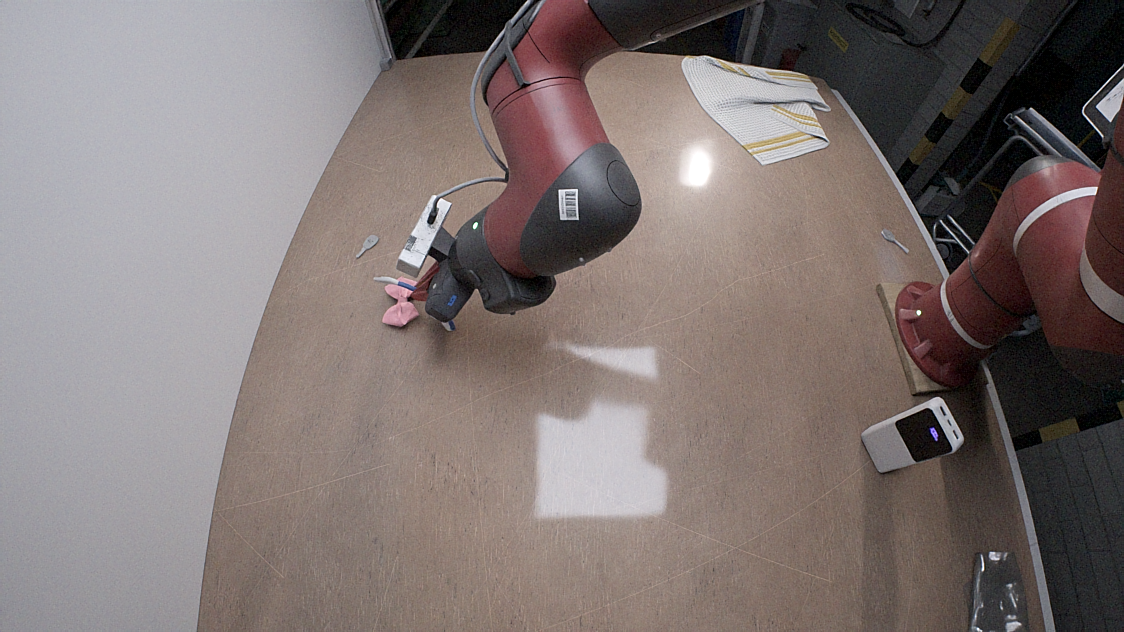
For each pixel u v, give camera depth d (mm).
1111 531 593
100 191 274
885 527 431
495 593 411
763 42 2154
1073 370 230
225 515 428
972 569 383
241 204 516
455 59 966
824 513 448
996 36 941
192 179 409
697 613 398
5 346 184
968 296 442
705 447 498
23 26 160
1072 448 769
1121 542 557
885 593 386
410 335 572
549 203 291
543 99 282
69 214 242
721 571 421
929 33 1270
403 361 552
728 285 618
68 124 225
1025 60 971
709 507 461
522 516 458
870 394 527
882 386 533
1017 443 986
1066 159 256
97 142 261
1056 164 259
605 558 434
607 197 285
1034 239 274
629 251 646
